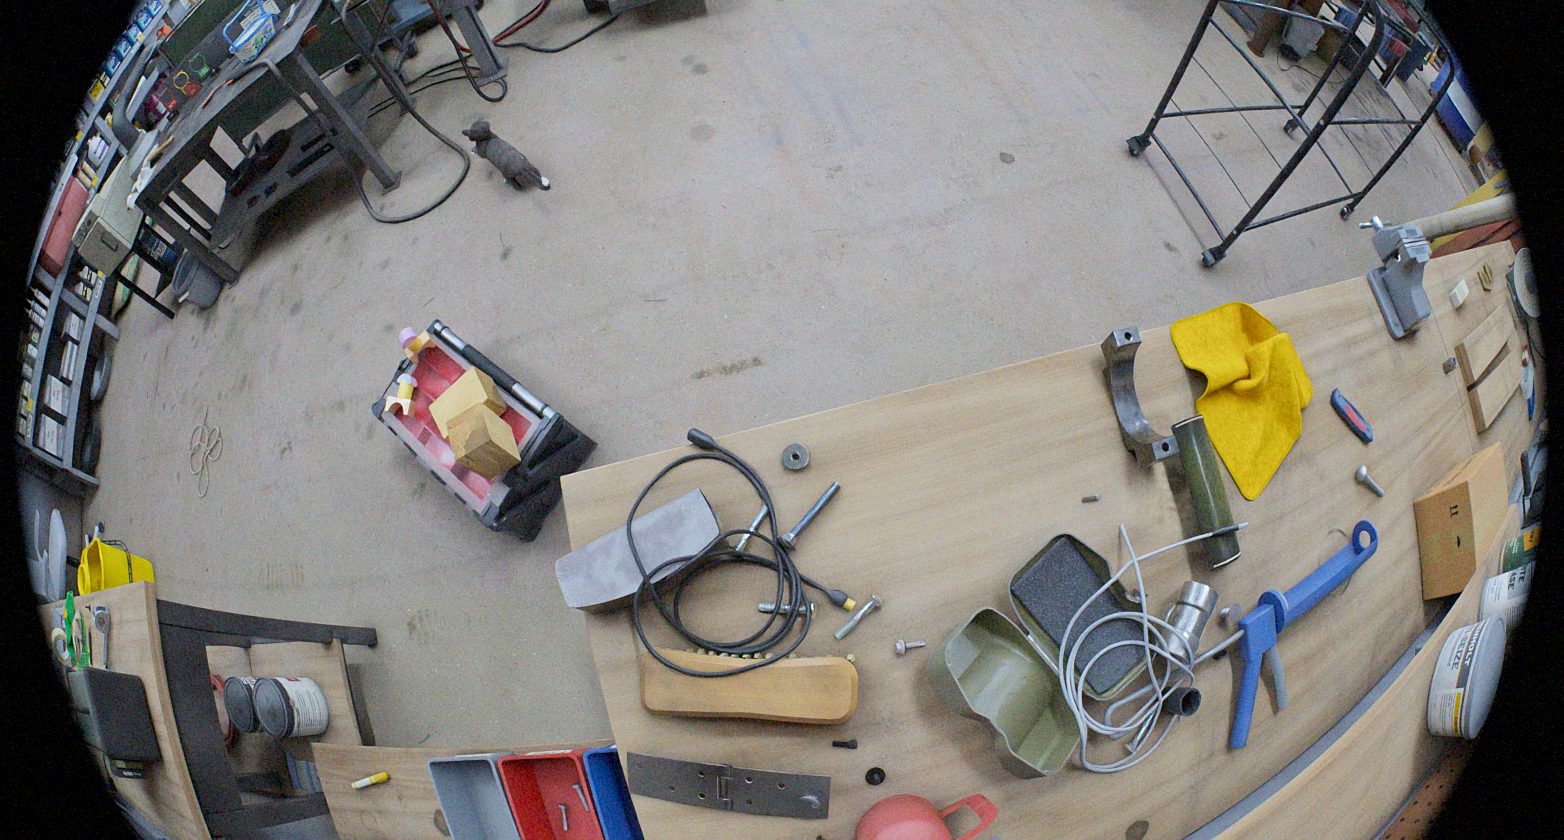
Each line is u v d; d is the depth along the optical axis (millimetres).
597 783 861
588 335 1698
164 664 608
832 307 1677
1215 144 1823
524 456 1352
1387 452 559
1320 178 1780
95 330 1993
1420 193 1779
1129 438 586
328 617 1493
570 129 1950
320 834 891
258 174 1800
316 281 1873
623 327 1698
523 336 1714
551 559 1523
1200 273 1656
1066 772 505
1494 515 357
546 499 1502
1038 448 605
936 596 571
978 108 1875
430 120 2066
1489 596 218
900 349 1631
